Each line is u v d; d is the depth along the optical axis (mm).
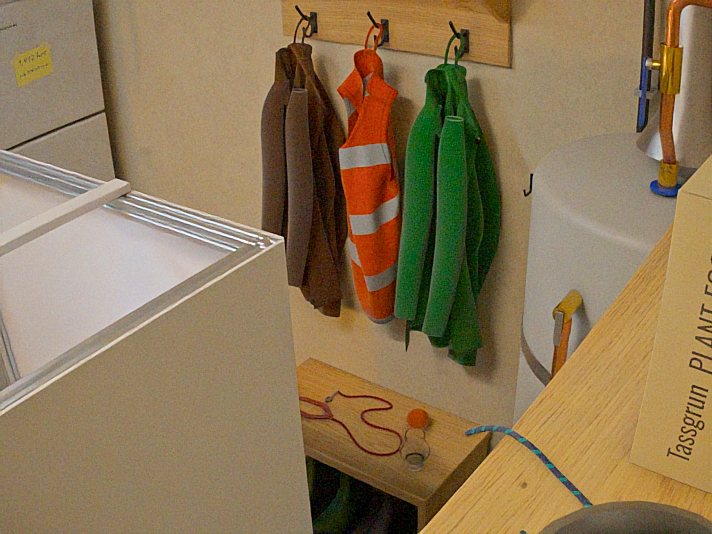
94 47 2497
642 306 651
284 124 2087
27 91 2331
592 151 1374
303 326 2584
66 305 1497
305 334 2594
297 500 1235
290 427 1166
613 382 564
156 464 945
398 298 1975
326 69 2101
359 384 2480
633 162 1298
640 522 200
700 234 398
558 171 1310
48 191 1367
